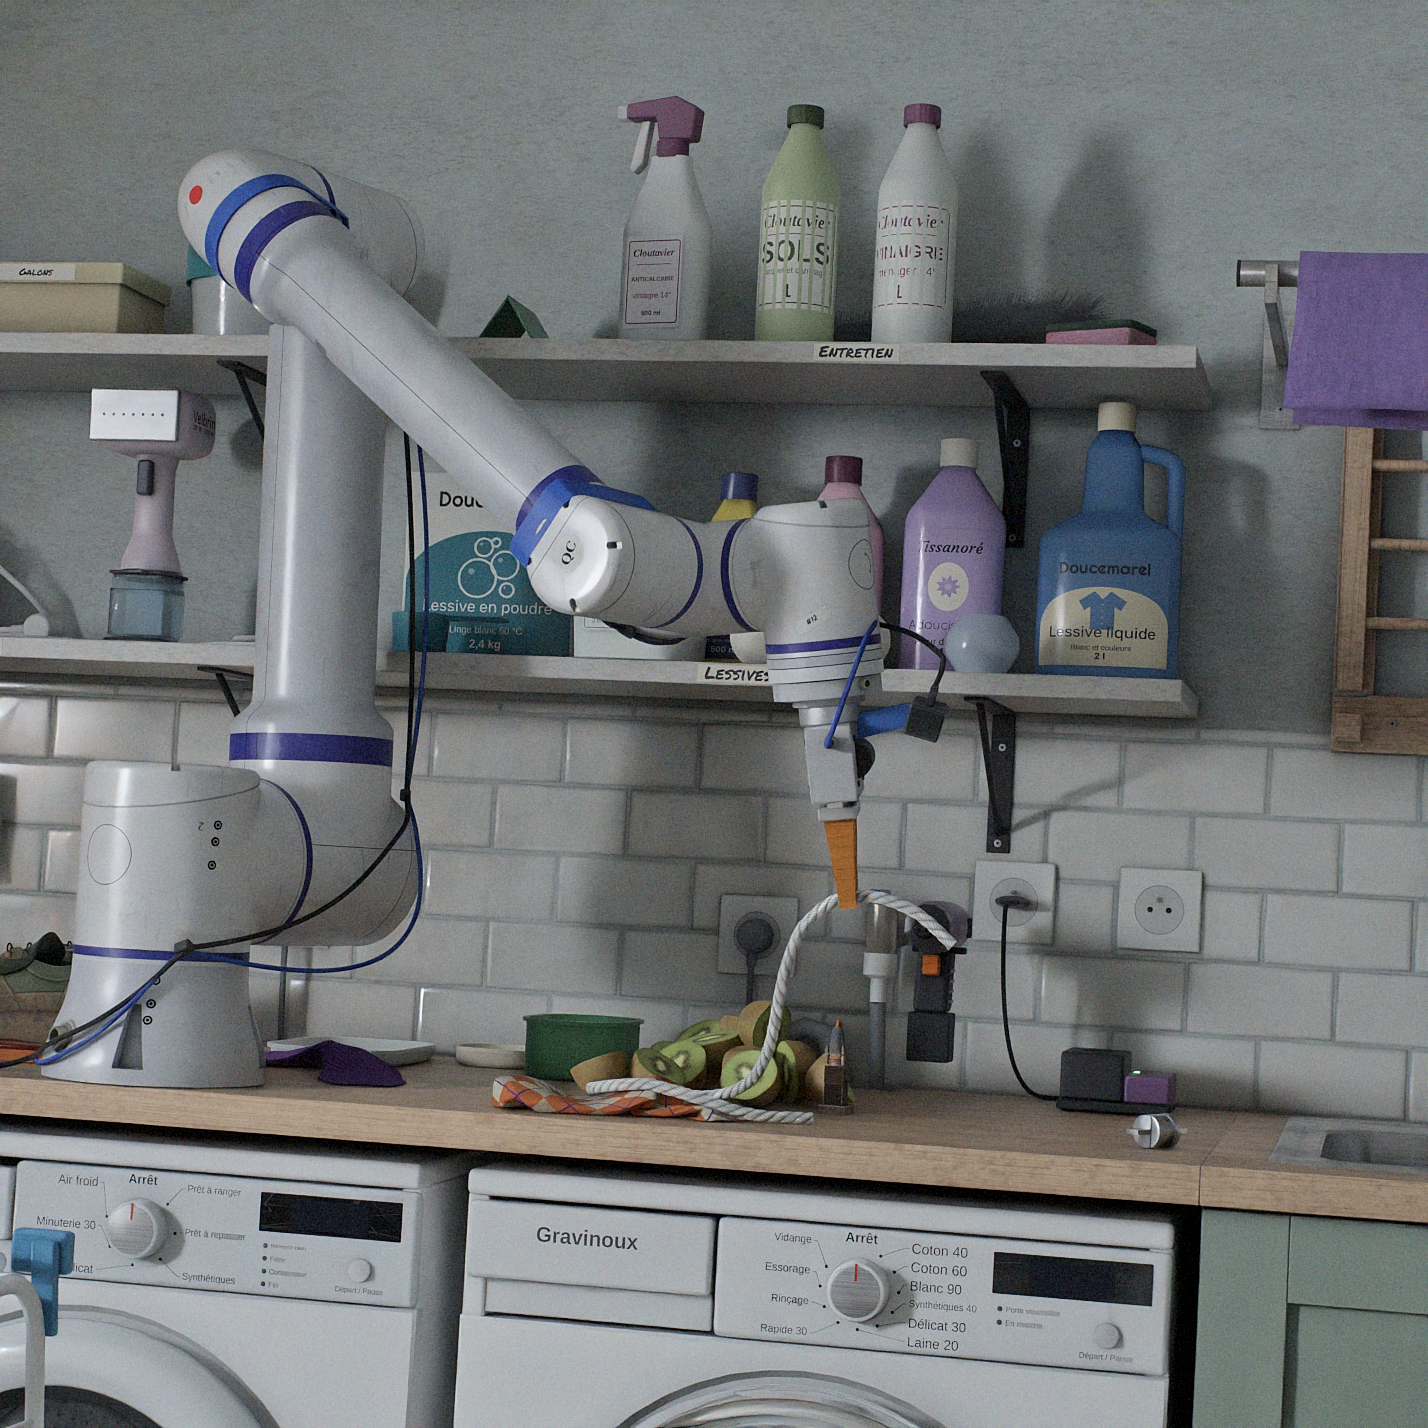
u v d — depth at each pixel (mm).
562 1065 2907
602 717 3169
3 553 3339
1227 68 3065
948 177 2933
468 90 3251
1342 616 2957
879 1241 2430
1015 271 3100
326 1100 2534
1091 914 3037
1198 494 3042
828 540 2486
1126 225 3077
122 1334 2547
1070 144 3096
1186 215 3064
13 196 3366
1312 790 2995
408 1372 2517
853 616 2496
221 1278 2556
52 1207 2596
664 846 3143
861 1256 2433
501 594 3082
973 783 3074
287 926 2673
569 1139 2478
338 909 2775
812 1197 2449
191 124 3322
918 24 3142
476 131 3245
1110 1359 2382
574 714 3176
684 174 3006
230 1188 2560
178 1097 2559
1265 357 3032
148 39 3341
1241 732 3015
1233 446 3037
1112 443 2975
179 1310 2567
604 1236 2482
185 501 3294
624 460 3183
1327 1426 2352
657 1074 2687
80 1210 2590
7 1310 2603
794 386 3030
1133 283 3072
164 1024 2585
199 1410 2510
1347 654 2954
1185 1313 2568
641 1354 2473
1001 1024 3051
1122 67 3089
